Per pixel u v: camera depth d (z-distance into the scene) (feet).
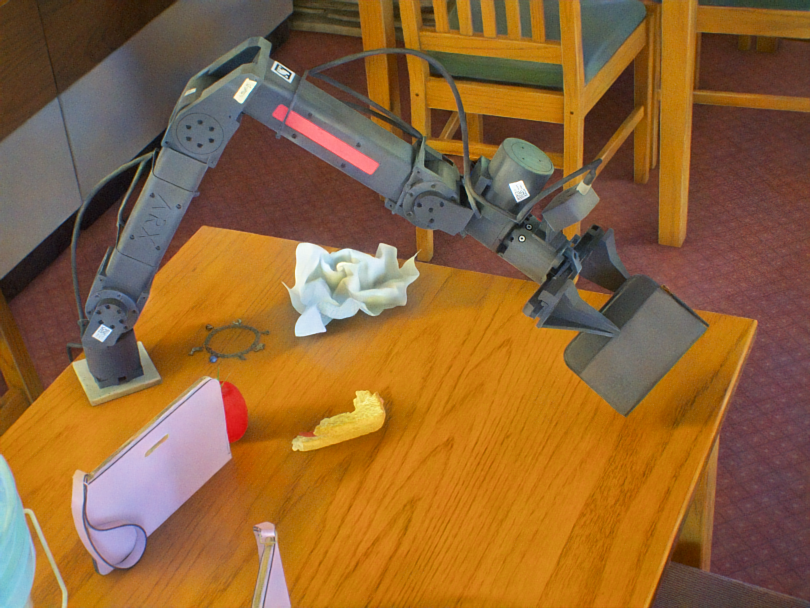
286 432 5.427
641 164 11.243
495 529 4.935
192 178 5.166
